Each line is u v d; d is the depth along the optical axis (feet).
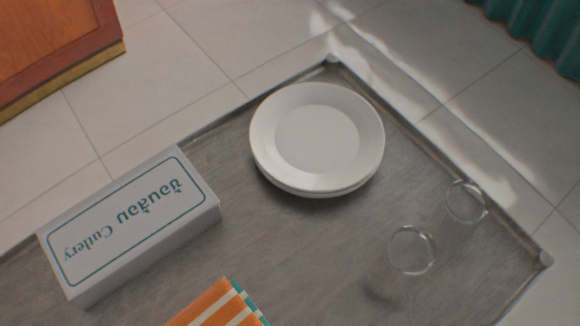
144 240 1.788
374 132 2.175
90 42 5.648
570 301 4.573
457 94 6.066
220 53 6.278
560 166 5.520
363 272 1.932
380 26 6.706
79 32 5.402
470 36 6.716
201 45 6.355
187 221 1.843
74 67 5.786
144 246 1.777
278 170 2.045
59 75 5.697
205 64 6.159
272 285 1.887
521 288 1.902
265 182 2.142
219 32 6.507
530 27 6.456
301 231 2.021
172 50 6.291
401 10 6.941
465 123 5.804
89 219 1.822
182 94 5.868
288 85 2.438
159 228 1.819
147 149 5.404
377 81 6.109
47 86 5.667
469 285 1.911
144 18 6.656
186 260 1.926
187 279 1.882
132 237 1.792
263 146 2.113
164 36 6.442
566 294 4.617
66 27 5.207
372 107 2.402
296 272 1.921
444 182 2.180
